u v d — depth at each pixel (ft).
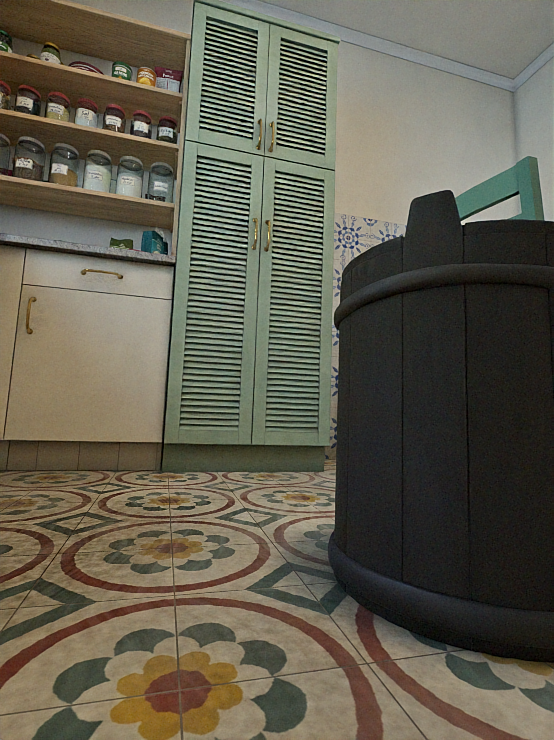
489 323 1.660
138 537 2.695
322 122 6.390
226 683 1.300
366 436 1.933
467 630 1.516
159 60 7.154
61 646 1.463
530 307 1.644
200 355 5.516
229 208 5.840
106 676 1.311
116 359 5.300
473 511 1.587
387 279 1.890
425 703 1.244
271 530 2.965
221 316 5.638
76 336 5.200
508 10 8.018
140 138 6.349
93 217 6.814
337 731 1.122
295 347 5.870
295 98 6.345
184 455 5.461
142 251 5.656
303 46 6.494
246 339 5.664
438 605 1.571
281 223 6.019
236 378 5.593
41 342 5.084
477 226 1.731
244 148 5.973
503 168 9.461
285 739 1.088
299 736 1.099
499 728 1.155
